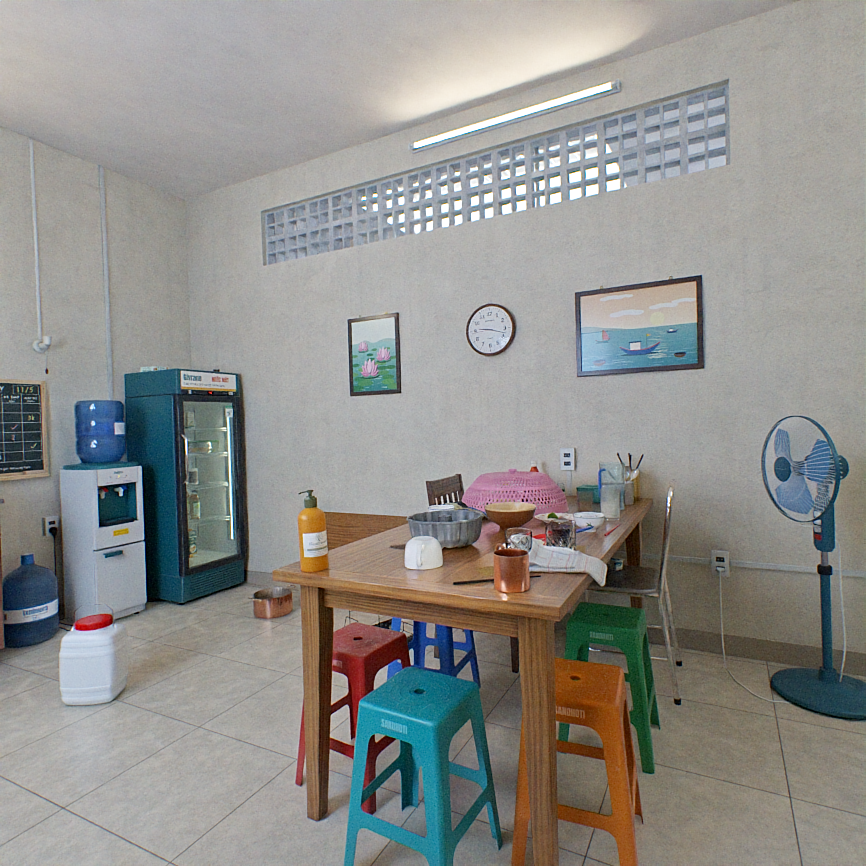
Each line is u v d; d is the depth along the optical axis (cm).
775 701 223.8
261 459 409.5
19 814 172.3
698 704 223.9
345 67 284.2
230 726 218.0
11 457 329.4
